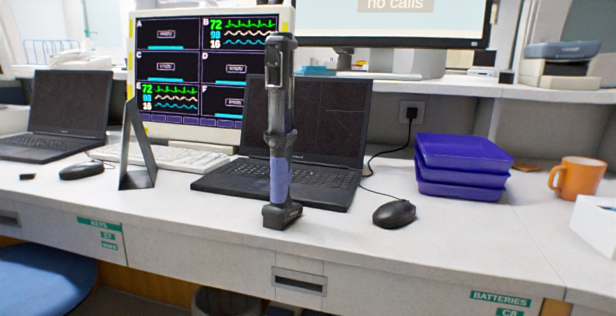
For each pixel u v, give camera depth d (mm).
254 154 1020
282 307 905
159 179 879
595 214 593
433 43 1042
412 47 1074
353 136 935
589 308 496
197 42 1076
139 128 833
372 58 1150
